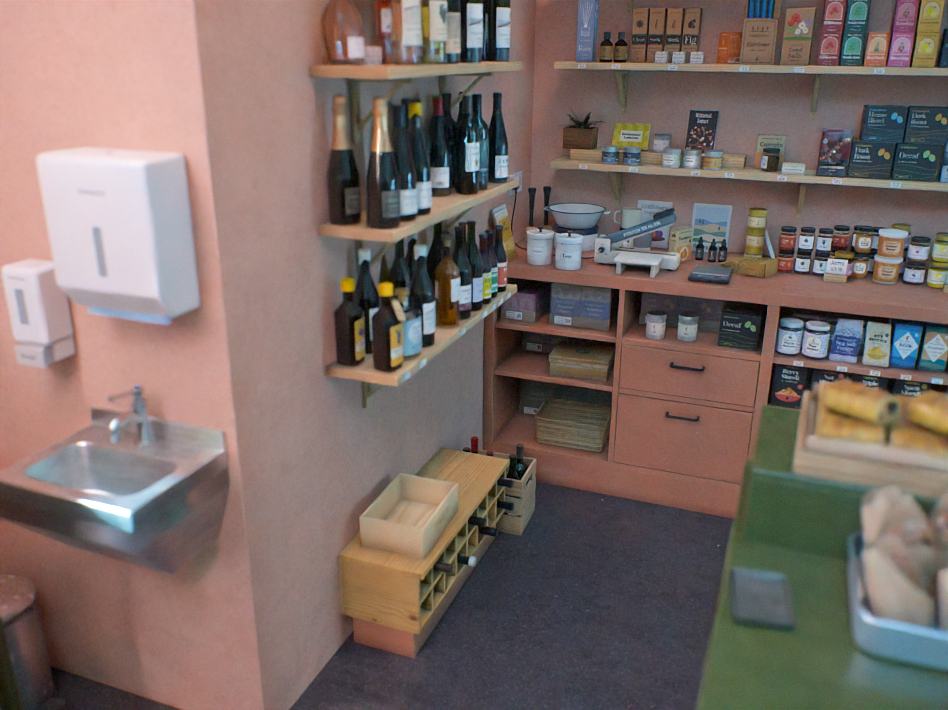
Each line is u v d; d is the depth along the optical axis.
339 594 2.599
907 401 1.627
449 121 2.719
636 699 2.447
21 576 2.465
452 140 2.736
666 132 3.583
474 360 3.471
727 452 3.311
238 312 1.932
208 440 2.004
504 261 3.021
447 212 2.439
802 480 1.508
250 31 1.841
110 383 2.082
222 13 1.748
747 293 3.084
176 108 1.756
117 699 2.428
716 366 3.217
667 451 3.402
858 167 3.183
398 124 2.181
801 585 1.454
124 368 2.048
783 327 3.160
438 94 2.799
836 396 1.556
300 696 2.446
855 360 3.077
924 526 1.320
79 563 2.350
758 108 3.425
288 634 2.338
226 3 1.755
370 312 2.387
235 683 2.274
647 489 3.486
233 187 1.856
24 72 1.869
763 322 3.530
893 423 1.542
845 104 3.308
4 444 2.302
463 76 2.976
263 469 2.113
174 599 2.254
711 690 1.215
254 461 2.072
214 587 2.182
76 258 1.814
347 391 2.475
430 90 2.737
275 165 1.992
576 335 3.387
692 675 2.542
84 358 2.086
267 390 2.084
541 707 2.414
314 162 2.148
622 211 3.592
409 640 2.584
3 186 2.000
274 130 1.970
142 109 1.787
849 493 1.485
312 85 2.094
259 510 2.121
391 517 2.735
